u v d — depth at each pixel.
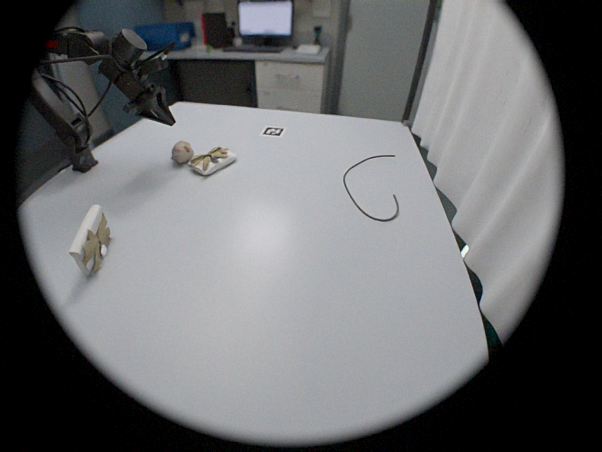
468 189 0.465
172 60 1.786
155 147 0.716
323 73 1.621
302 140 0.762
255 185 0.569
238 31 1.956
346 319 0.322
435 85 0.692
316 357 0.282
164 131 0.809
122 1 1.644
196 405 0.230
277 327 0.313
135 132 0.805
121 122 2.344
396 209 0.506
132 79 0.494
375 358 0.278
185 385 0.248
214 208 0.503
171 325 0.308
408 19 1.775
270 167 0.633
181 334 0.299
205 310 0.329
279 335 0.304
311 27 1.971
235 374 0.263
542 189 0.254
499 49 0.362
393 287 0.360
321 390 0.250
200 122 0.871
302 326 0.314
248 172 0.613
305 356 0.283
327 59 1.824
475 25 0.451
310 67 1.599
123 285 0.351
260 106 1.838
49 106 0.493
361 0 1.776
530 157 0.283
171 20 2.155
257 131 0.813
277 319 0.322
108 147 0.718
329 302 0.343
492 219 0.342
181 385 0.247
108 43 0.445
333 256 0.409
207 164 0.581
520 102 0.300
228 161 0.630
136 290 0.346
